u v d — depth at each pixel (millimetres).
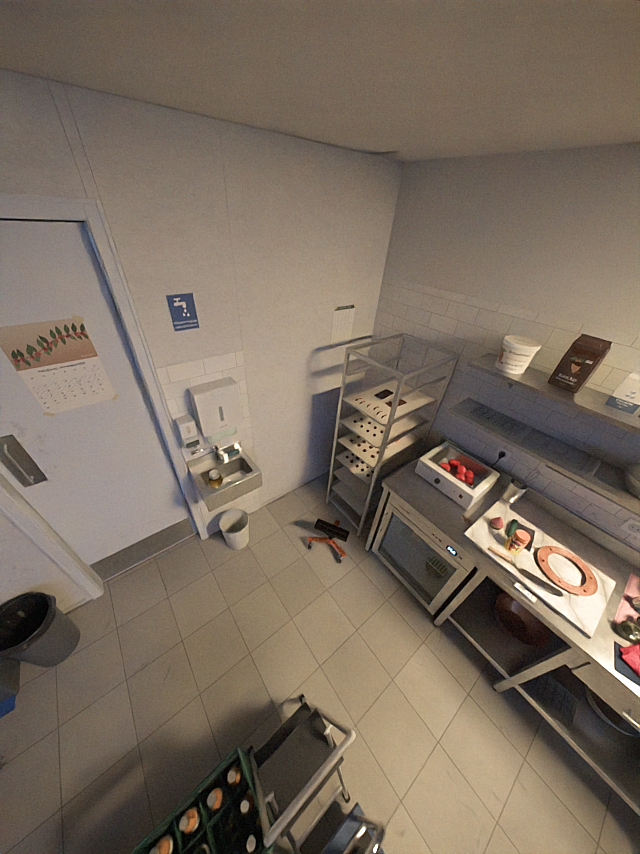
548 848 1312
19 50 693
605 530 1554
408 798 1403
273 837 805
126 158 1035
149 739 1510
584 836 1343
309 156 1400
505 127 998
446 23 495
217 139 1160
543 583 1355
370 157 1592
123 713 1581
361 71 680
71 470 1552
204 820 1116
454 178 1554
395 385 2208
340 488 2574
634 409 1201
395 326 2184
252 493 2526
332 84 759
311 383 2255
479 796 1420
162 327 1395
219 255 1384
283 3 474
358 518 2683
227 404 1731
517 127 989
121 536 1987
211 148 1163
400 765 1486
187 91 874
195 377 1633
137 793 1370
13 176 907
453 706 1678
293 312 1811
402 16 485
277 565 2286
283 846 1278
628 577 1441
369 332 2364
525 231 1395
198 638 1873
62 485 1564
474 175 1480
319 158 1433
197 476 1881
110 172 1029
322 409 2517
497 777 1472
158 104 1010
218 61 679
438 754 1524
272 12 497
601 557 1521
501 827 1350
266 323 1734
